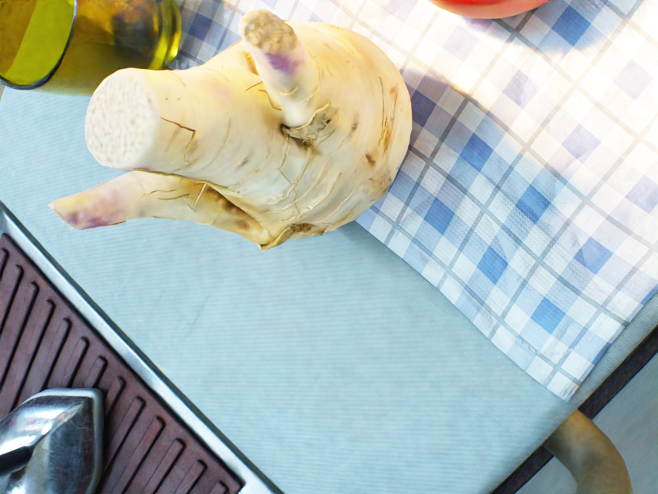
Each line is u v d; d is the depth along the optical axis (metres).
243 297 0.336
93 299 0.397
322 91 0.180
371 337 0.305
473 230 0.272
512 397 0.277
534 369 0.269
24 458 0.395
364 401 0.313
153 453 0.417
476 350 0.282
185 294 0.355
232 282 0.338
